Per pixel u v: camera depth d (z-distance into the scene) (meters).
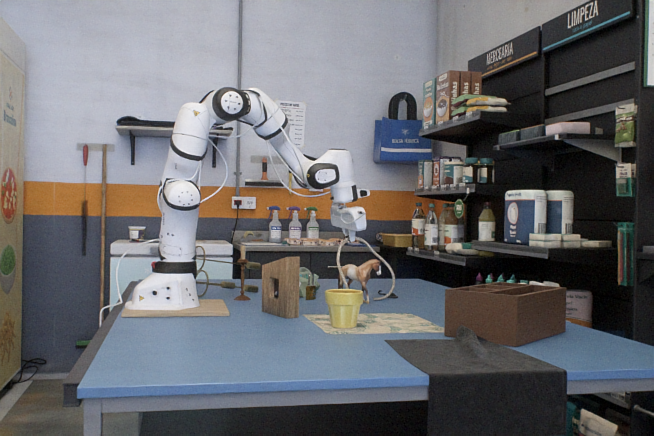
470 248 3.341
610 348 1.645
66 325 4.238
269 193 4.501
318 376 1.313
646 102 1.993
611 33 2.785
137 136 4.315
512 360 1.480
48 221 4.207
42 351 4.210
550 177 3.216
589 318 2.762
